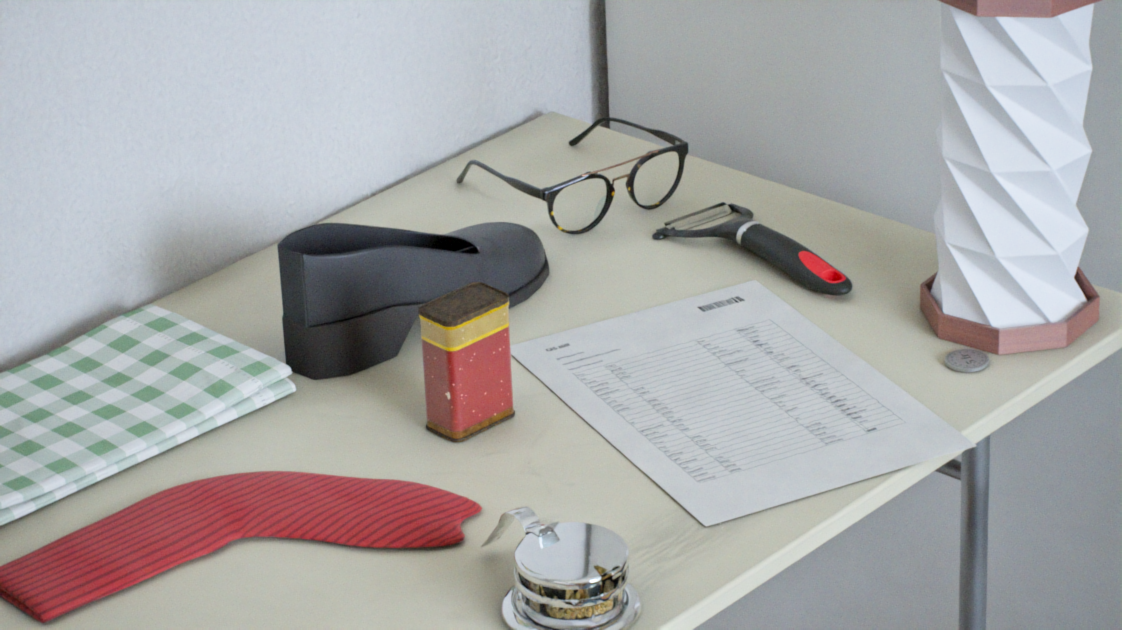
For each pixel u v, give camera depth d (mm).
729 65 2733
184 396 2336
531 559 2067
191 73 2495
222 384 2343
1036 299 2373
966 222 2370
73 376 2375
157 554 2164
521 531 2186
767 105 2720
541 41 2790
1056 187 2341
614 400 2340
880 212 2679
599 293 2493
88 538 2184
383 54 2648
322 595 2126
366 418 2334
